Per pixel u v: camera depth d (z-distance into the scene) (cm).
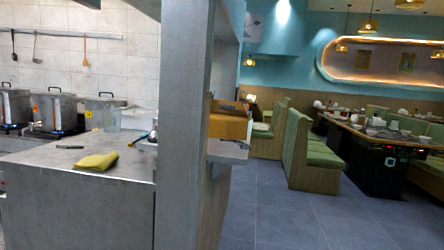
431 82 676.5
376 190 294.9
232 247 182.1
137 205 88.7
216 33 166.7
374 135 288.8
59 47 231.8
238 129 121.9
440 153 258.0
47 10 226.4
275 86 745.4
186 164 79.2
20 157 98.5
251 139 399.9
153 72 221.9
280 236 200.5
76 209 93.5
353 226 224.9
